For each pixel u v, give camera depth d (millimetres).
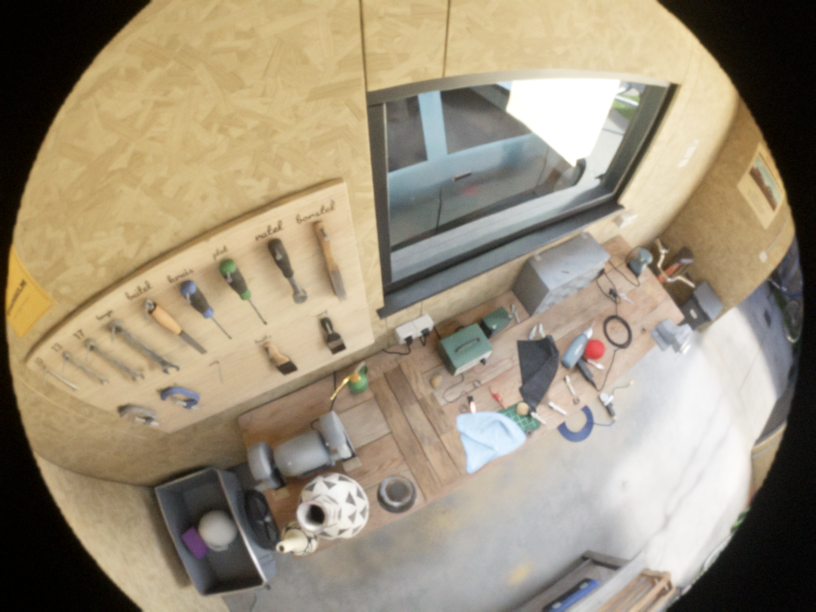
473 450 1172
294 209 557
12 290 259
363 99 461
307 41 340
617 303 1479
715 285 2066
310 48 351
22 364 377
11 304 268
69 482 801
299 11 295
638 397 2137
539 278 1271
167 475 1495
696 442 1918
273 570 1411
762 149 983
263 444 1048
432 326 1418
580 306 1475
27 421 466
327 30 337
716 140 1293
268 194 527
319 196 561
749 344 2302
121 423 837
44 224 281
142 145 330
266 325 801
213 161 421
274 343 889
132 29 169
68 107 179
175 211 449
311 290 778
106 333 516
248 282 646
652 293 1517
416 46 412
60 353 455
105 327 503
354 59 394
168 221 455
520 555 1673
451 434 1207
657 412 2071
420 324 1258
